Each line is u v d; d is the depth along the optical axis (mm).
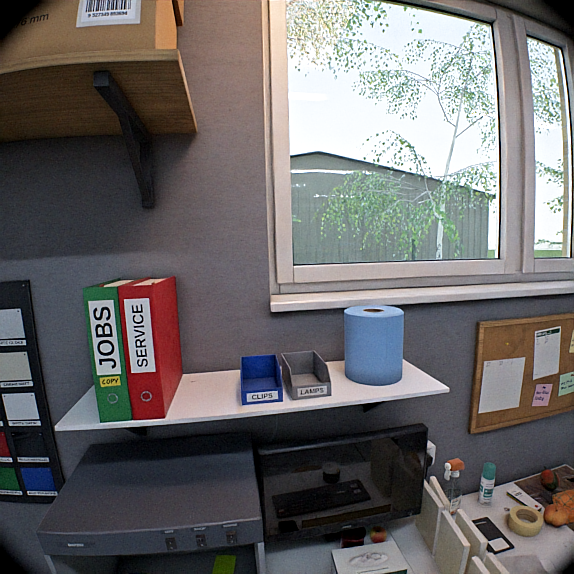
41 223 922
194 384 975
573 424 1425
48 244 934
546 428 1389
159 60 560
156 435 1067
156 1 572
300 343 1117
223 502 747
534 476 1384
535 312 1287
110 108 740
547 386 1336
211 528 680
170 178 976
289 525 990
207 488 795
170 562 1030
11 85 557
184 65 939
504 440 1345
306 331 1116
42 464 995
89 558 814
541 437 1390
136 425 754
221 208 1015
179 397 888
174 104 752
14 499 988
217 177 1001
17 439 968
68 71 553
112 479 815
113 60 544
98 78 569
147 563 1019
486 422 1296
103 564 895
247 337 1081
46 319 959
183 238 1006
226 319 1061
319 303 1080
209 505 736
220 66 959
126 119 721
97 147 926
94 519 672
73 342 982
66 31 545
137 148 948
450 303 1204
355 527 1038
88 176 932
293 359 1014
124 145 940
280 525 984
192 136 972
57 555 656
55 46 545
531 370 1308
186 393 913
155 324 740
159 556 1052
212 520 690
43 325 959
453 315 1213
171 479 826
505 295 1212
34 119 742
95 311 713
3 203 892
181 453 943
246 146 1005
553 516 1072
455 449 1298
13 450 971
